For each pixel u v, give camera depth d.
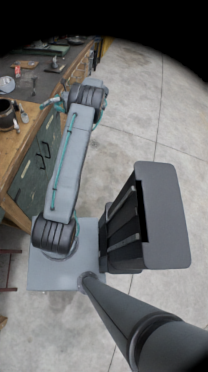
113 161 1.788
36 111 0.777
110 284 1.423
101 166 1.759
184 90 2.336
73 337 1.280
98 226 0.715
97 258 0.652
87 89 0.397
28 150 0.823
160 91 2.245
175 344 0.070
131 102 2.100
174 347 0.069
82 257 0.649
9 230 1.495
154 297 1.414
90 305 1.363
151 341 0.085
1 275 1.379
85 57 1.142
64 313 1.331
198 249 1.570
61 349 1.246
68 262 0.639
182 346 0.066
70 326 1.304
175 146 1.928
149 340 0.087
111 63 2.381
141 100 2.132
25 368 1.177
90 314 1.342
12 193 0.799
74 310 1.343
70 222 0.458
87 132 0.414
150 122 2.013
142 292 1.421
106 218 0.551
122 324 0.127
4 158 0.687
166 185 0.310
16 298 1.336
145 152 1.859
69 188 0.419
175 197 0.304
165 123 2.034
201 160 1.904
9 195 0.780
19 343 1.234
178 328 0.082
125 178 1.737
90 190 1.668
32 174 0.972
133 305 0.142
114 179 1.724
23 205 0.979
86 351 1.254
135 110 2.057
